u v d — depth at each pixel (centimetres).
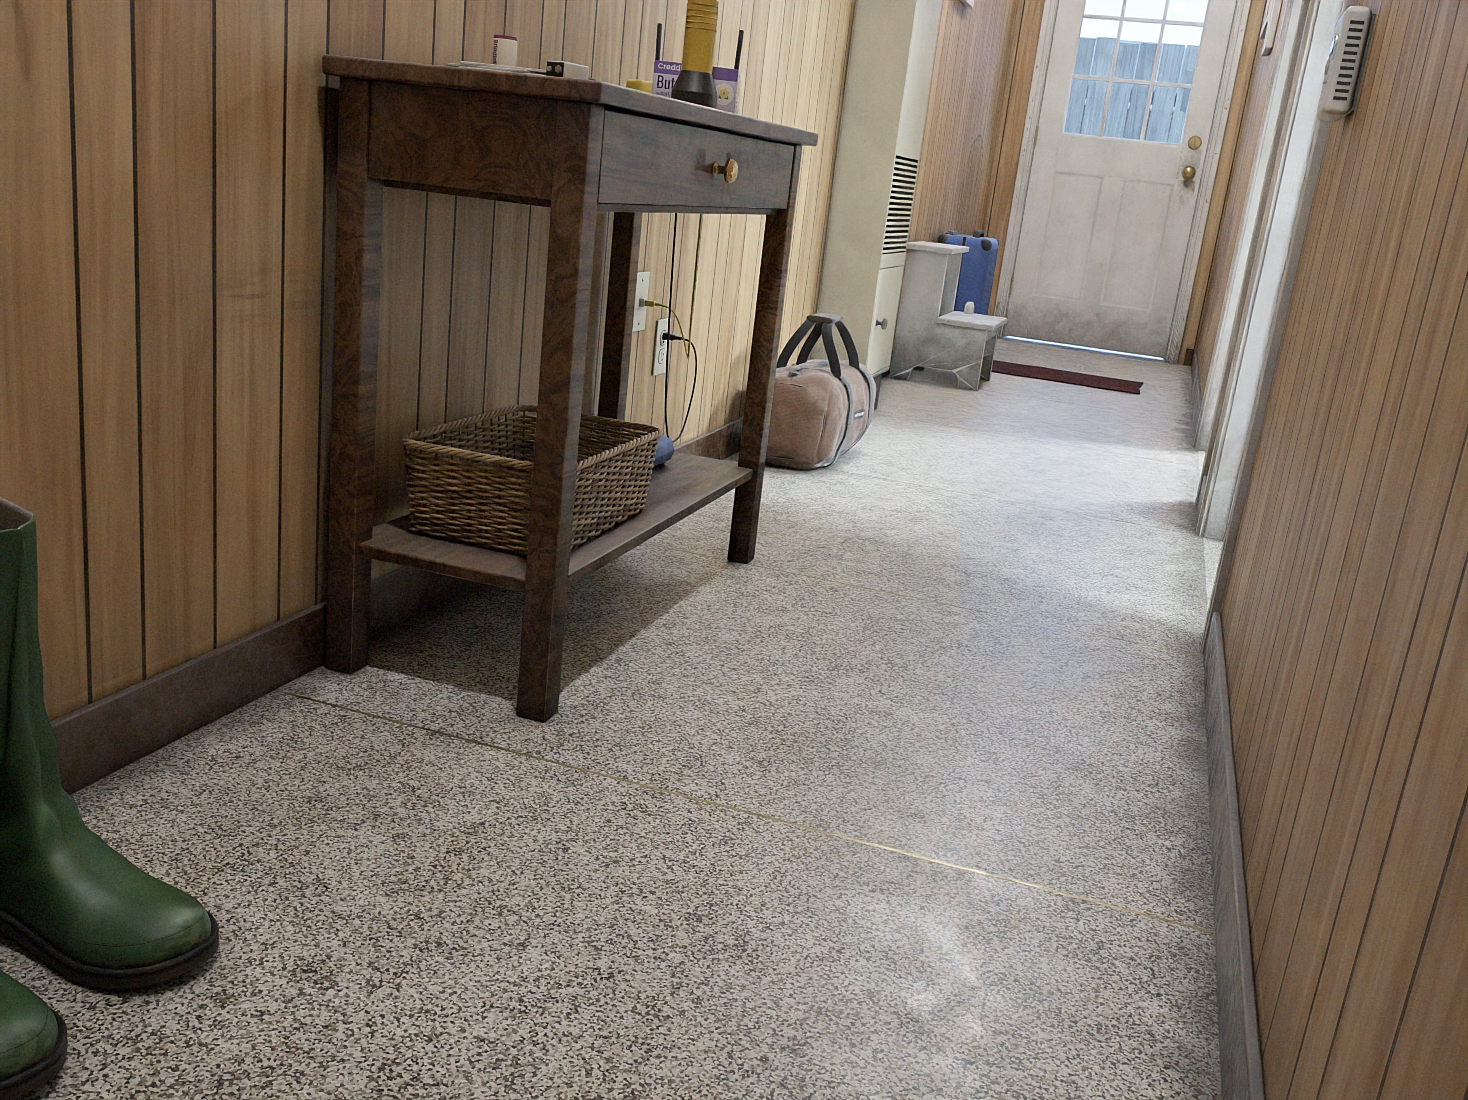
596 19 214.6
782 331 354.5
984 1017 114.3
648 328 261.9
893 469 333.2
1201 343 598.1
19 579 103.3
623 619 202.6
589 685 176.0
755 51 291.1
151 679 142.3
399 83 149.3
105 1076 95.6
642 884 129.1
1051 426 425.9
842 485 309.2
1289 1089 87.3
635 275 235.0
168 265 133.9
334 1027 103.6
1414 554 82.0
